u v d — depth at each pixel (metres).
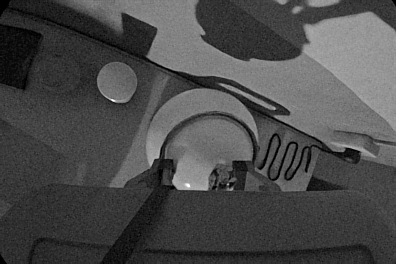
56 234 0.079
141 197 0.102
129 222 0.088
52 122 0.396
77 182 0.429
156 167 0.143
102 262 0.061
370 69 0.179
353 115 0.321
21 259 0.064
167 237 0.082
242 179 0.145
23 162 0.382
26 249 0.069
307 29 0.165
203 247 0.078
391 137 0.342
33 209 0.089
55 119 0.398
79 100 0.410
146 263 0.073
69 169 0.420
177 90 0.482
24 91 0.368
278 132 0.608
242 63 0.293
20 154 0.378
